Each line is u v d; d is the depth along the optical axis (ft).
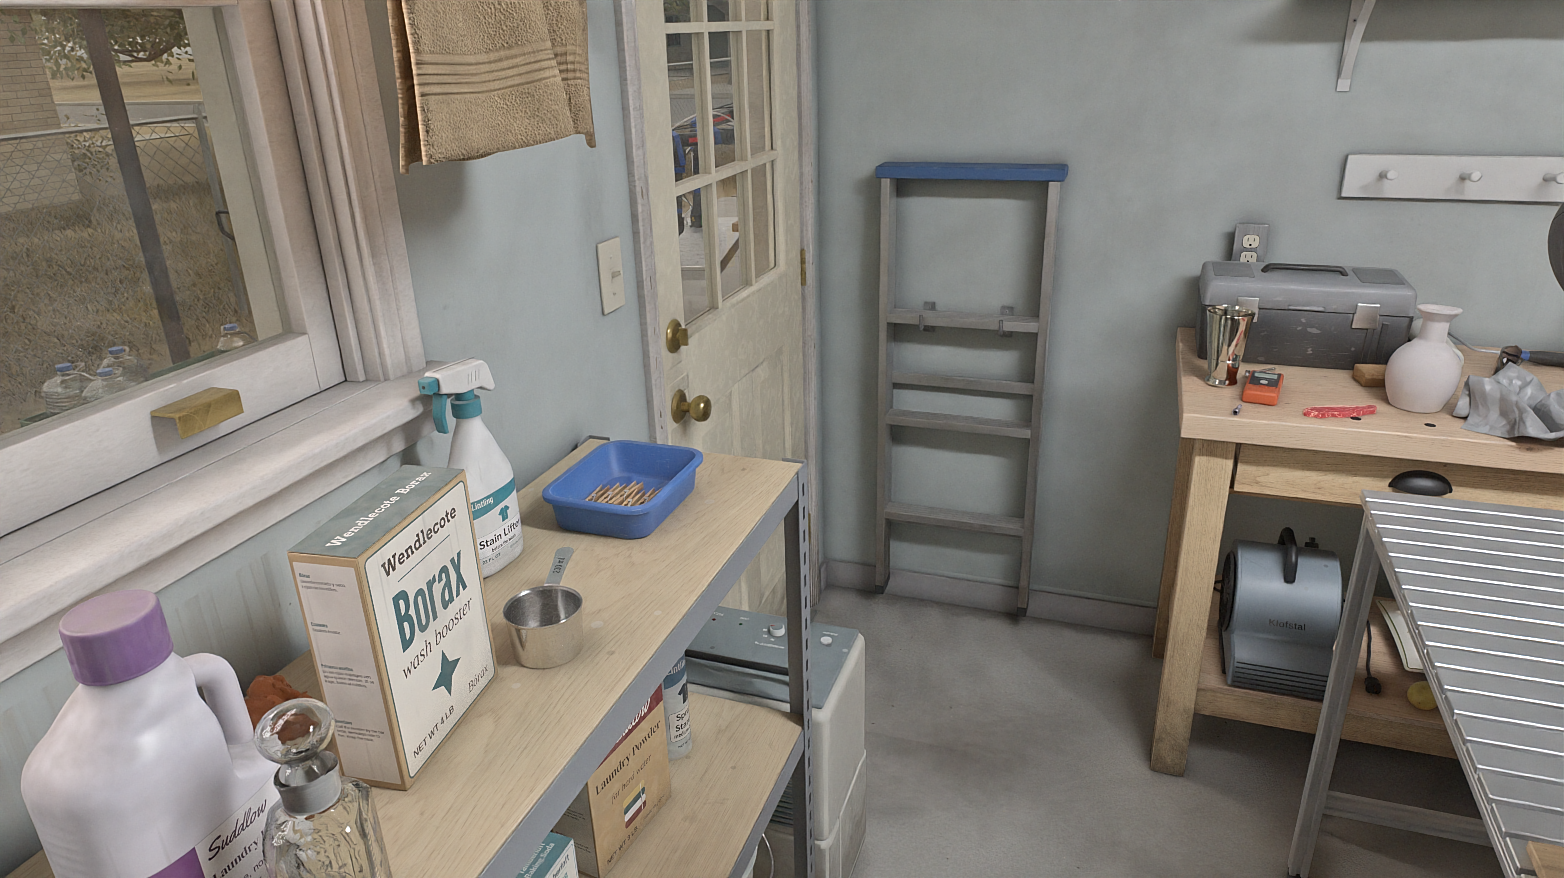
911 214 8.310
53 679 2.633
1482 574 4.570
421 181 3.797
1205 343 7.037
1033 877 6.451
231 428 3.255
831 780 5.569
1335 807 6.058
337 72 3.305
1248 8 6.961
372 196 3.509
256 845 2.341
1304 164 7.194
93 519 2.693
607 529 4.061
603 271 5.140
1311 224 7.319
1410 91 6.813
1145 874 6.442
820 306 8.880
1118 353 8.145
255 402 3.336
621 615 3.533
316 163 3.392
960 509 9.152
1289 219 7.357
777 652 5.835
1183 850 6.617
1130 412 8.288
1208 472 6.382
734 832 4.513
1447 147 6.858
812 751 5.354
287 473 3.007
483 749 2.891
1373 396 6.324
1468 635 4.131
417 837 2.579
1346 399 6.290
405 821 2.634
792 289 8.097
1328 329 6.723
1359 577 5.480
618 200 5.249
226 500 2.808
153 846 2.094
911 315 8.281
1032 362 8.418
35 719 2.598
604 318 5.236
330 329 3.619
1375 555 5.407
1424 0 6.602
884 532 9.121
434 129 2.663
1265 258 7.509
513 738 2.933
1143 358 8.091
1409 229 7.116
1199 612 6.750
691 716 5.285
